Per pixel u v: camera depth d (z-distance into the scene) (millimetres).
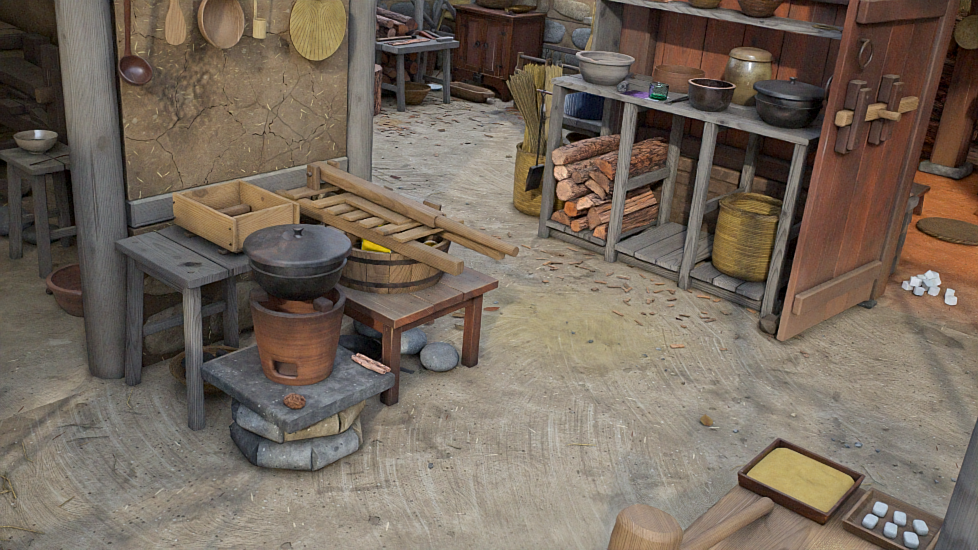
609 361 3530
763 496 2463
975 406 3425
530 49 7426
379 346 3414
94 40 2732
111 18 2806
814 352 3732
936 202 5762
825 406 3341
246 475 2714
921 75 3795
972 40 5980
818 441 3122
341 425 2735
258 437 2729
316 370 2703
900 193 4047
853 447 3104
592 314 3900
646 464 2921
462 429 3024
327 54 3336
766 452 2598
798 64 4259
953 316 4167
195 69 3040
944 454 3107
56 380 3107
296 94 3378
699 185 4037
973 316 4184
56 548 2376
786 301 3677
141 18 2849
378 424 3013
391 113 6780
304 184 3515
